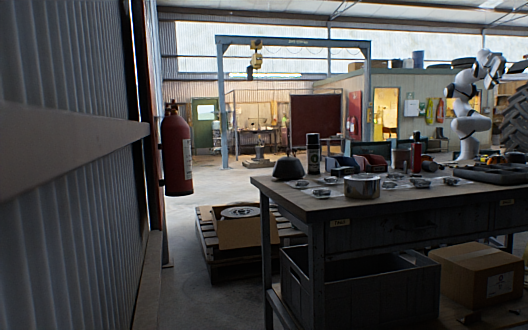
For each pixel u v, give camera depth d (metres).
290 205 1.131
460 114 2.471
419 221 1.165
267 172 7.595
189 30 11.763
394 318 1.348
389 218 1.130
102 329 0.869
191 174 2.131
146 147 2.548
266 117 12.794
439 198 1.127
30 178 0.248
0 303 0.388
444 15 13.855
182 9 11.602
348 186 1.145
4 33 0.467
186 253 2.958
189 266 2.684
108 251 1.051
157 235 2.497
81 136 0.402
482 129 2.352
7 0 0.470
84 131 0.418
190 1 11.260
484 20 14.638
